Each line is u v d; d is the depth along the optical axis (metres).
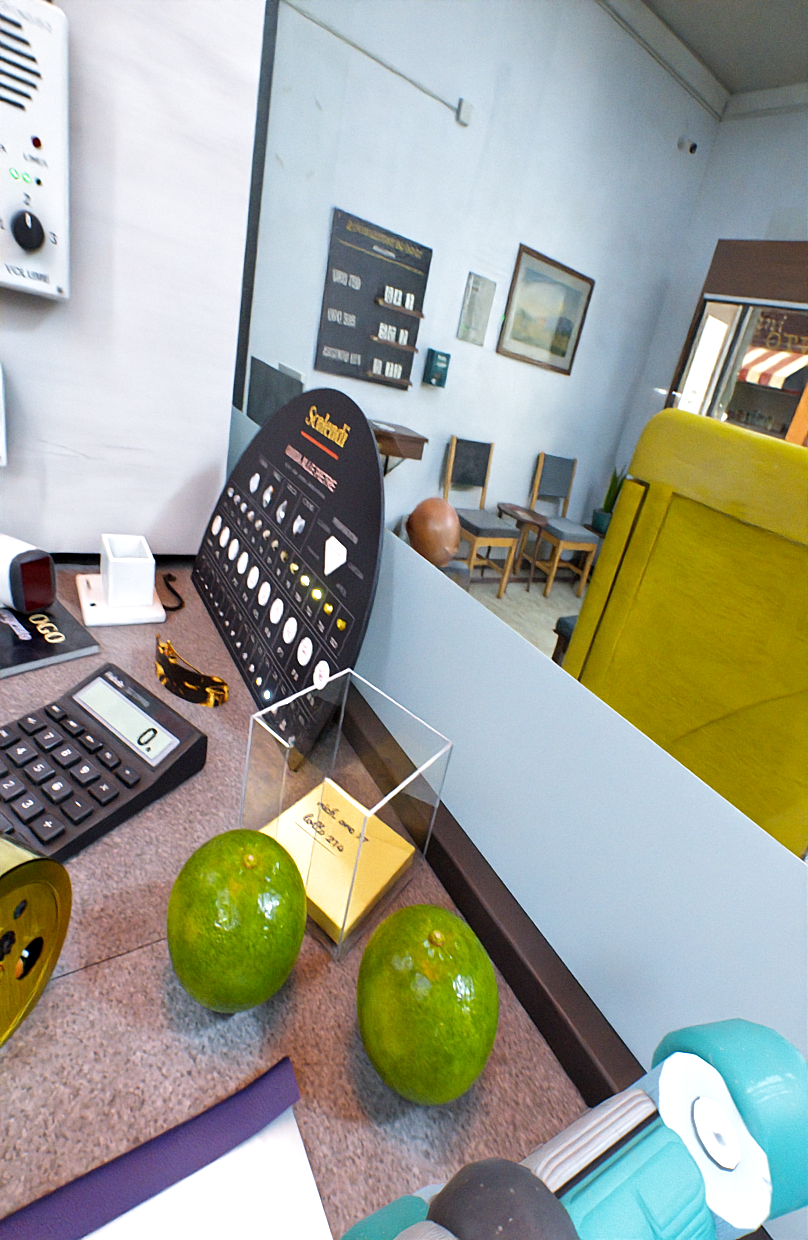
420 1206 0.096
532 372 4.191
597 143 3.755
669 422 1.135
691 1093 0.079
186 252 0.591
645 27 3.580
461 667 0.409
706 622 1.151
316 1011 0.305
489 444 4.127
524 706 0.359
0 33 0.439
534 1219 0.061
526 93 3.352
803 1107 0.082
